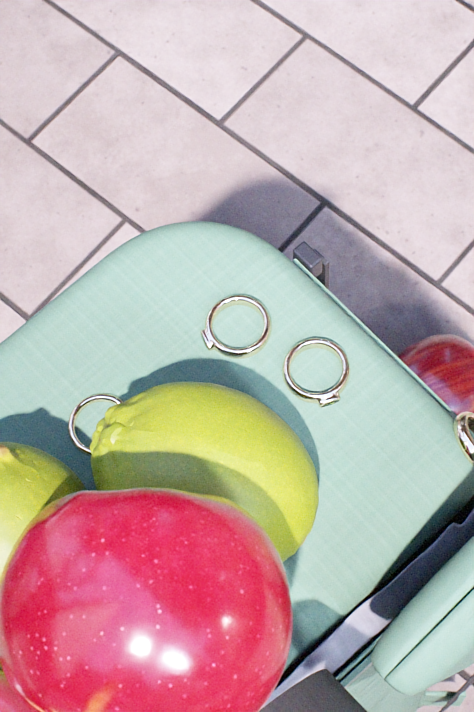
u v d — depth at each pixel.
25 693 0.391
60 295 0.538
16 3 1.174
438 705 0.920
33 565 0.390
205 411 0.453
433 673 0.434
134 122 1.128
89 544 0.384
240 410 0.458
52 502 0.414
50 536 0.392
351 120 1.118
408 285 1.067
